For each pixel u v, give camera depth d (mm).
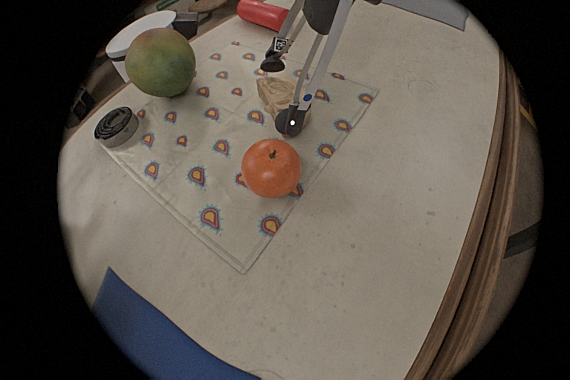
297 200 282
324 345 206
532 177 1113
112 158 333
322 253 250
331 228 264
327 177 299
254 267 246
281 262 247
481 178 289
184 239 264
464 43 476
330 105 364
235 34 507
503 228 219
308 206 279
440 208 271
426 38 479
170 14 767
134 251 257
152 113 378
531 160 1174
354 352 201
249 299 229
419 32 494
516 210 1022
